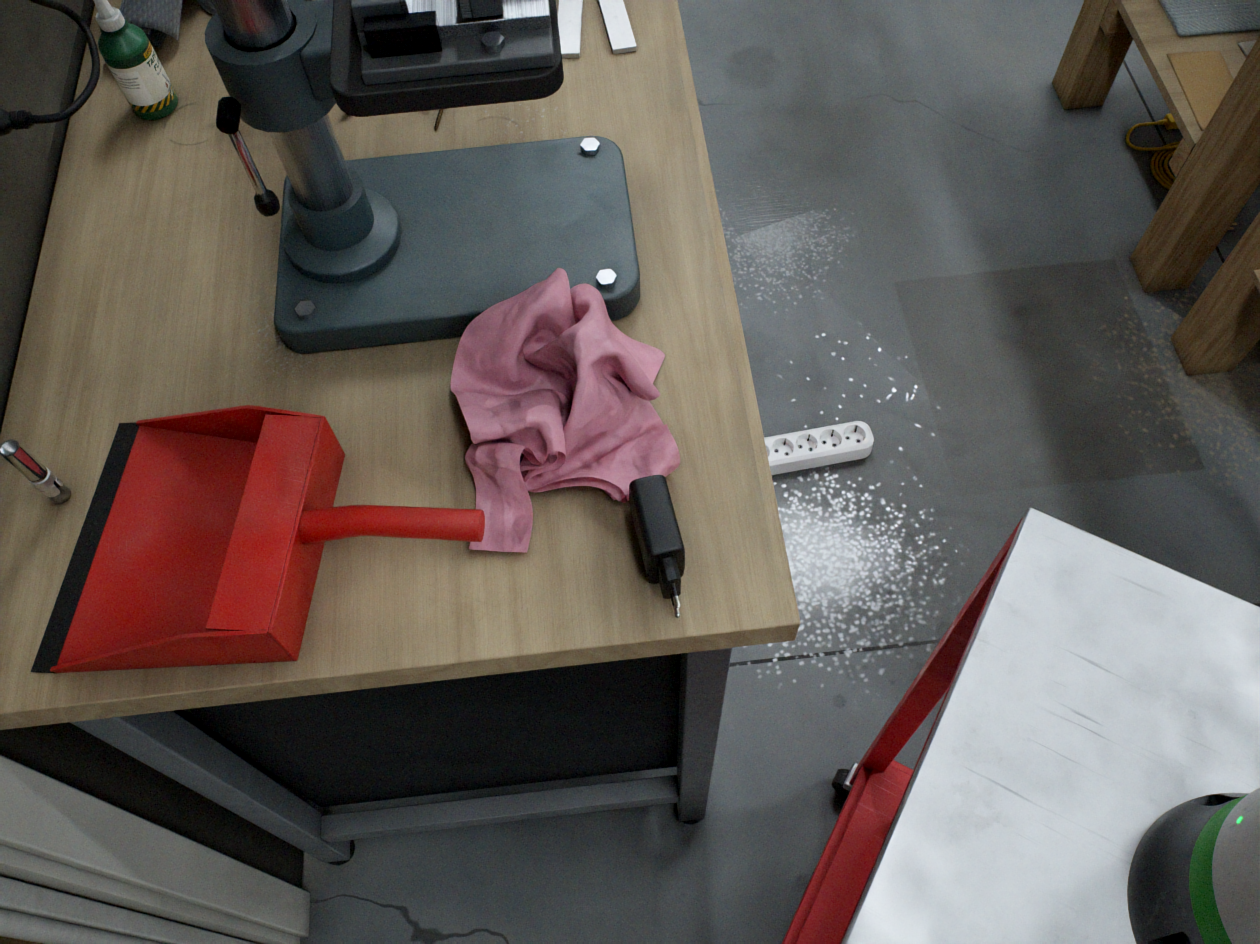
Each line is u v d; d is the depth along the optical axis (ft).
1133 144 7.315
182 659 2.528
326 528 2.516
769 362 6.522
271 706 3.448
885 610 5.701
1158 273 6.515
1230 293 5.842
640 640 2.567
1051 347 6.505
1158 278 6.560
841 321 6.657
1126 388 6.341
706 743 3.880
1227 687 2.382
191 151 3.440
